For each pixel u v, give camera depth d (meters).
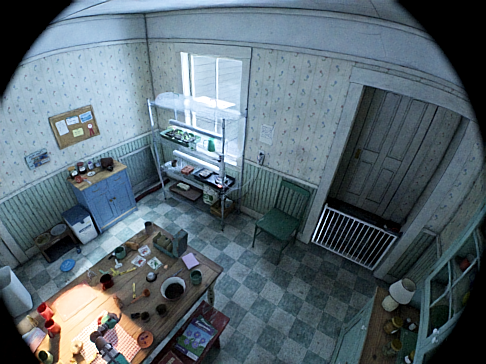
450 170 1.647
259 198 3.124
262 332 2.114
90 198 2.655
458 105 1.387
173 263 1.837
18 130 2.003
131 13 2.469
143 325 1.429
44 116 2.188
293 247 2.979
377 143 3.034
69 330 1.338
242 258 2.804
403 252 2.262
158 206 3.507
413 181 2.995
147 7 1.975
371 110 2.862
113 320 1.281
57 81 2.154
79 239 2.826
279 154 2.594
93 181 2.613
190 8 2.199
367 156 3.199
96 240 2.900
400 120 2.709
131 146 3.333
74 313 1.431
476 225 0.914
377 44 1.550
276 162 2.673
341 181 3.628
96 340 1.107
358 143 3.184
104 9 1.740
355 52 1.672
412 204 3.152
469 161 1.526
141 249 1.927
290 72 2.059
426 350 0.863
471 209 1.497
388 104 2.709
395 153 2.952
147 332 1.385
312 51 1.838
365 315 1.626
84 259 2.648
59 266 2.531
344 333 1.937
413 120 2.621
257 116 2.508
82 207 2.910
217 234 3.101
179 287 1.650
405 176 2.999
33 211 2.439
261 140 2.636
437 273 1.162
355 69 1.722
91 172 2.750
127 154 3.310
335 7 1.379
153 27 2.660
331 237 3.134
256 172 2.918
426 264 1.962
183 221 3.271
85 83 2.424
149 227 2.018
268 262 2.774
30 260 2.543
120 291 1.608
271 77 2.189
